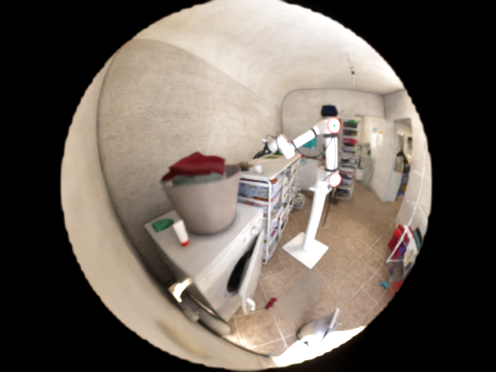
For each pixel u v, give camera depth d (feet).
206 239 1.847
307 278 3.263
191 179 1.657
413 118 1.812
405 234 2.007
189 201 1.512
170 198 1.594
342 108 7.563
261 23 1.726
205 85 3.301
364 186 10.074
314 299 2.508
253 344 1.489
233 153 5.241
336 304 2.102
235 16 1.356
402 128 6.037
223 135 4.524
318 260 3.860
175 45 1.896
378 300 1.308
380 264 2.633
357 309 1.570
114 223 1.093
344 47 1.931
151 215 2.611
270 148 2.966
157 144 2.534
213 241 1.807
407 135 5.768
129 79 1.427
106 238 0.486
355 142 6.555
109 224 0.774
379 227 4.519
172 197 1.540
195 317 1.381
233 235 1.935
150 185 2.537
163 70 2.033
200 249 1.642
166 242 1.723
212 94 3.645
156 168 2.619
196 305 2.024
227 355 0.397
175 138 2.924
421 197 1.970
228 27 1.866
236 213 2.565
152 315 0.325
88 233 0.236
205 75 3.174
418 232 1.474
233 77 4.303
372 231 4.452
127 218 2.068
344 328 1.162
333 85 6.645
